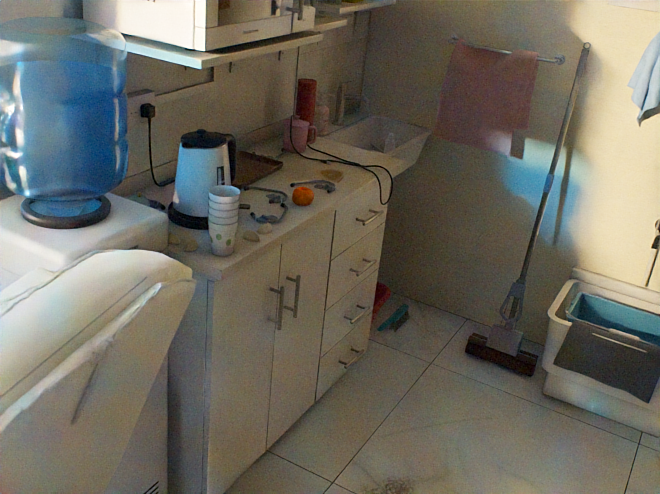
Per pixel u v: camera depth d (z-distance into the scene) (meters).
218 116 2.349
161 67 2.052
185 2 1.566
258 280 1.969
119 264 0.894
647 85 2.579
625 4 2.572
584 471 2.489
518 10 2.766
